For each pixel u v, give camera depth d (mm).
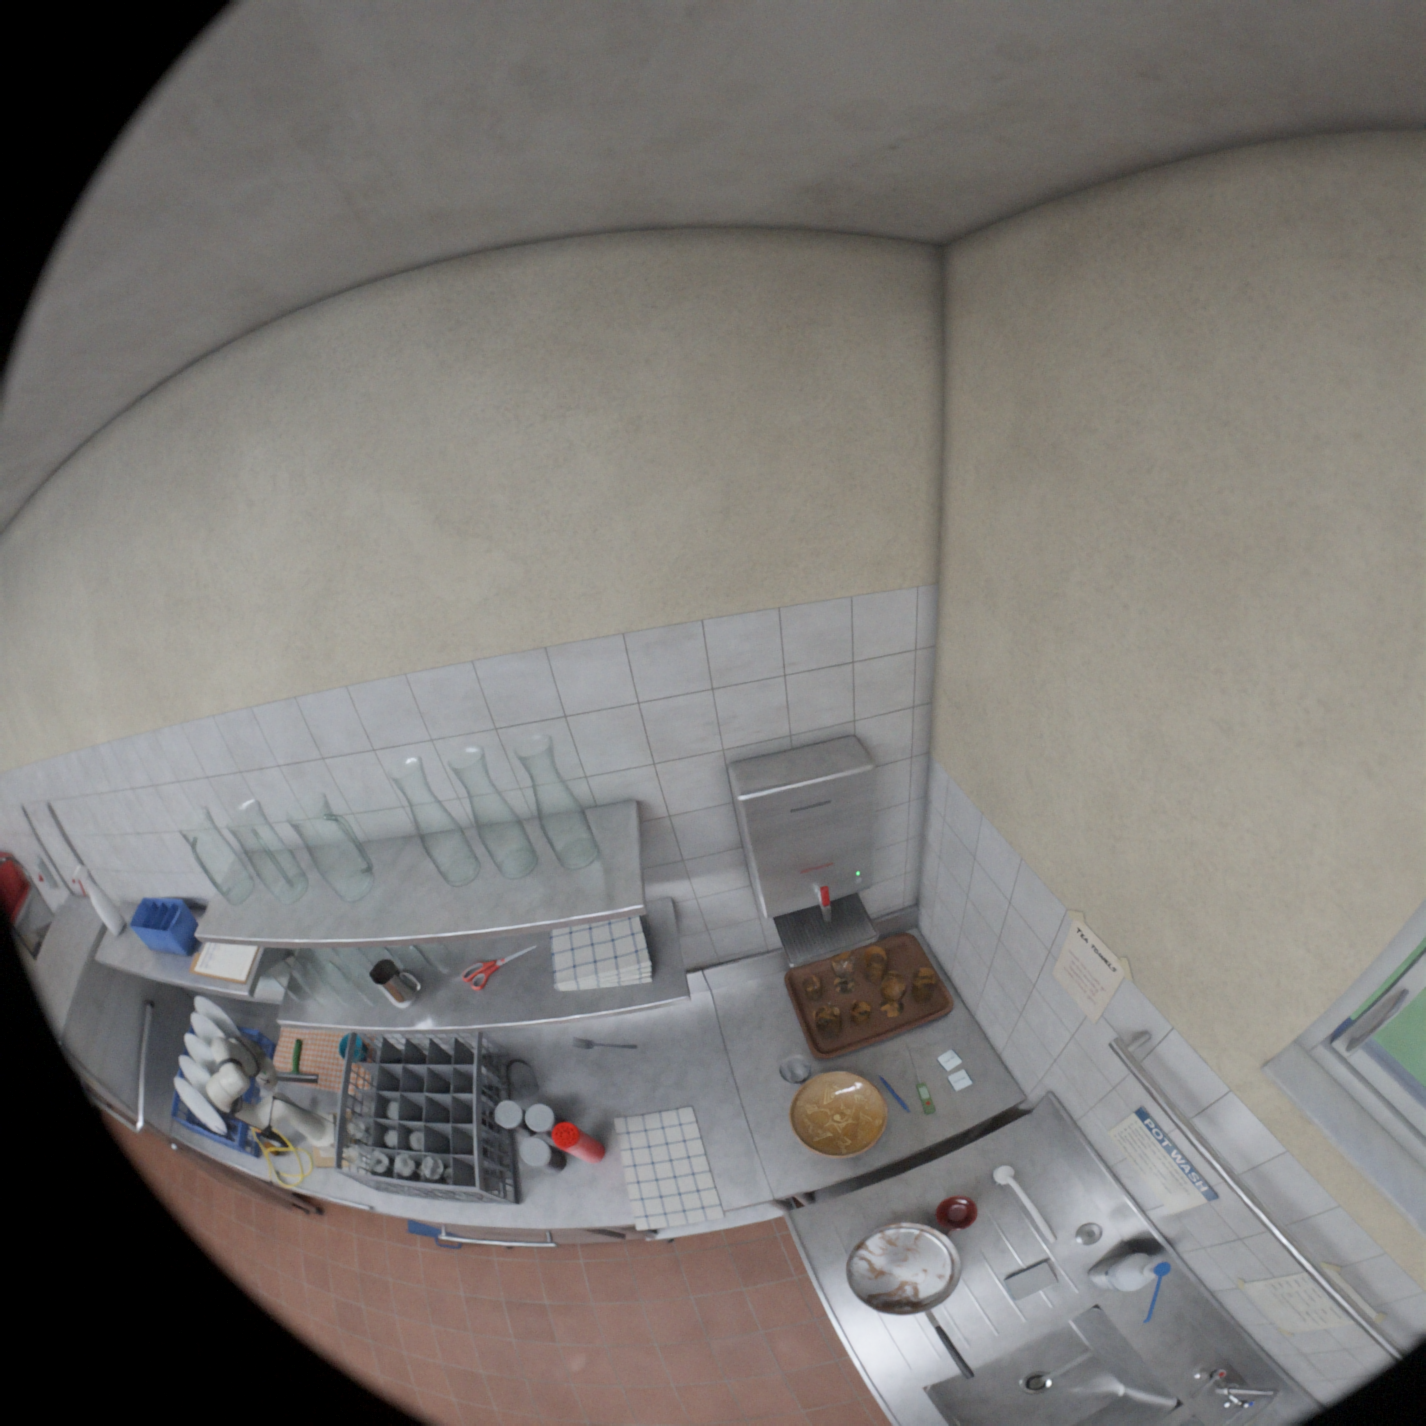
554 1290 665
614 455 780
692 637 958
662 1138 907
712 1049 1184
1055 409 691
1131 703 662
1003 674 949
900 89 320
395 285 504
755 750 1109
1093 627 712
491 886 773
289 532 560
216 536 472
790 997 1345
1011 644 910
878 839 1371
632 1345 531
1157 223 433
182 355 272
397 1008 721
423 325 558
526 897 765
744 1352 600
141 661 402
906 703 1217
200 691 518
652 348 734
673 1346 572
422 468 649
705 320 747
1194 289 428
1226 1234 370
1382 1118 256
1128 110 296
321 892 641
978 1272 591
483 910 720
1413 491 277
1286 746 443
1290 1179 314
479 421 665
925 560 1087
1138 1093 653
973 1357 368
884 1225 731
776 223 693
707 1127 960
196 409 364
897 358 894
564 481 763
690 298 722
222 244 155
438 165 279
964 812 1178
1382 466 301
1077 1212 699
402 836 842
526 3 120
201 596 480
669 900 1169
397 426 603
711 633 970
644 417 775
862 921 1243
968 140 416
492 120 247
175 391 315
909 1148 927
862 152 458
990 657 980
